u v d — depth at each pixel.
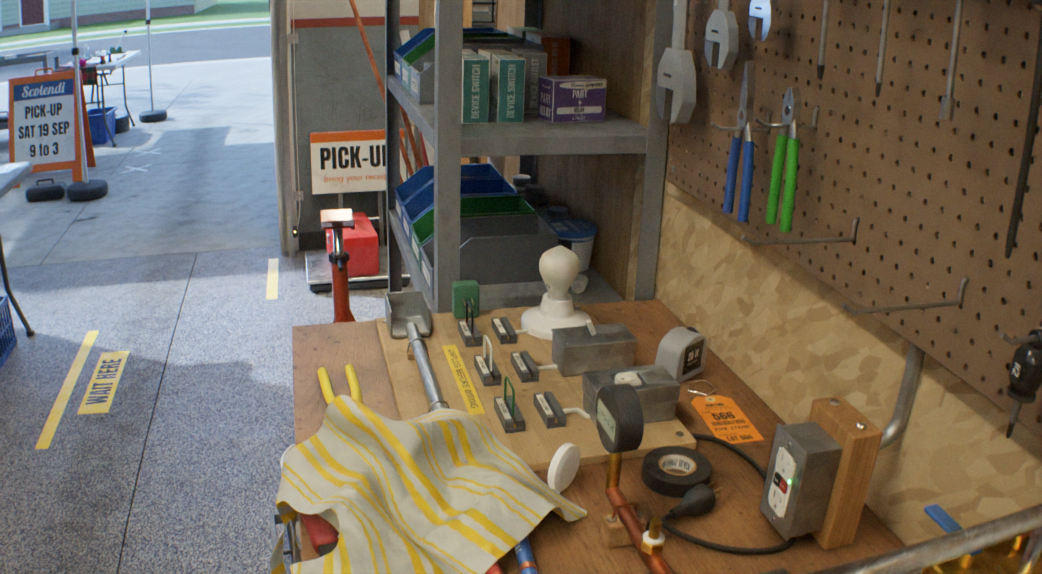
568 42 1.715
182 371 3.006
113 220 4.716
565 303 1.261
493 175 2.047
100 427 2.604
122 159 6.214
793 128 0.888
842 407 0.819
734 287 1.184
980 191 0.665
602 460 0.969
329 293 3.756
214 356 3.133
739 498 0.907
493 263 1.560
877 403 0.875
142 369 3.002
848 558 0.806
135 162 6.108
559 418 1.012
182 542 2.107
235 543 2.126
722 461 0.977
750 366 1.154
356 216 3.982
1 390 2.774
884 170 0.798
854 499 0.800
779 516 0.818
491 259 1.556
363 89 4.037
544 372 1.150
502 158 2.287
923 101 0.725
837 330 0.944
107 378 2.918
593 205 1.741
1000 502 0.686
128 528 2.135
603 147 1.335
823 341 0.974
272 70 3.877
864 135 0.823
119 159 6.216
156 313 3.483
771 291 1.085
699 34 1.161
